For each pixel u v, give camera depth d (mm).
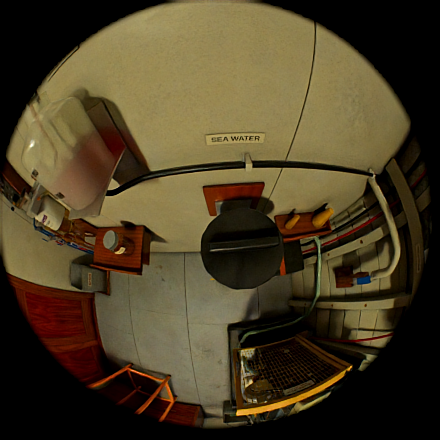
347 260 491
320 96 117
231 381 528
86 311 776
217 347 766
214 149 244
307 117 163
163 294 1001
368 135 139
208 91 140
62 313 433
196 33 52
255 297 947
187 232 670
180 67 100
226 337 809
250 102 156
